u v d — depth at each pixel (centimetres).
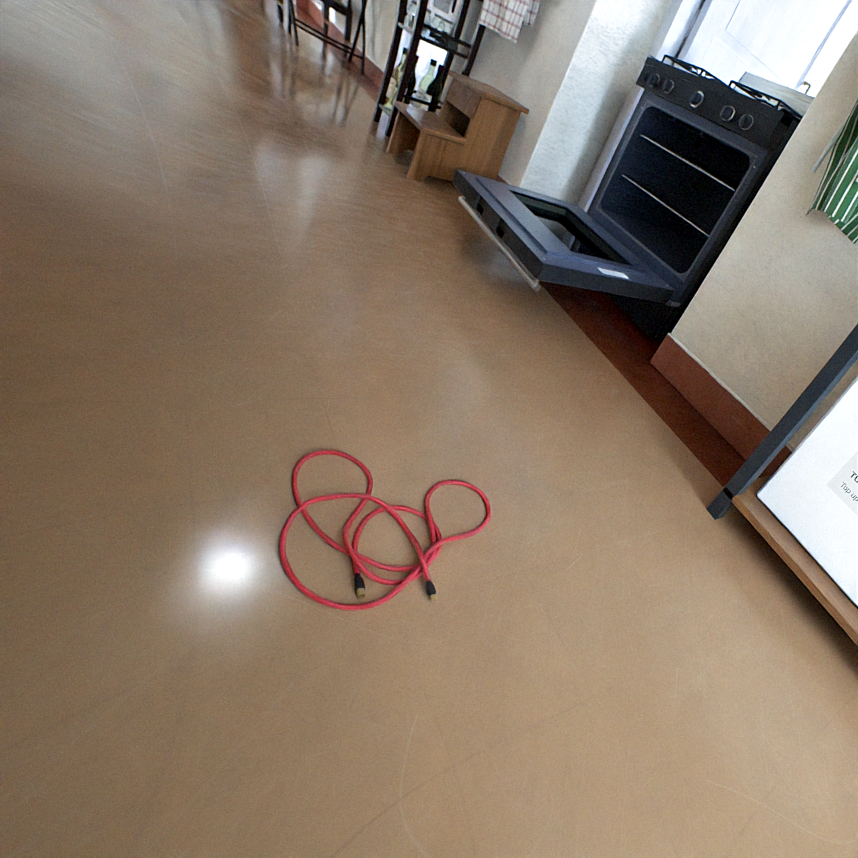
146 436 66.4
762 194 131.6
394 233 154.6
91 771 45.5
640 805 56.4
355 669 55.2
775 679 79.6
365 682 54.6
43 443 62.4
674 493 109.2
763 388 132.2
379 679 55.5
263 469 70.5
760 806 62.6
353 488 75.1
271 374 85.8
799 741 72.1
